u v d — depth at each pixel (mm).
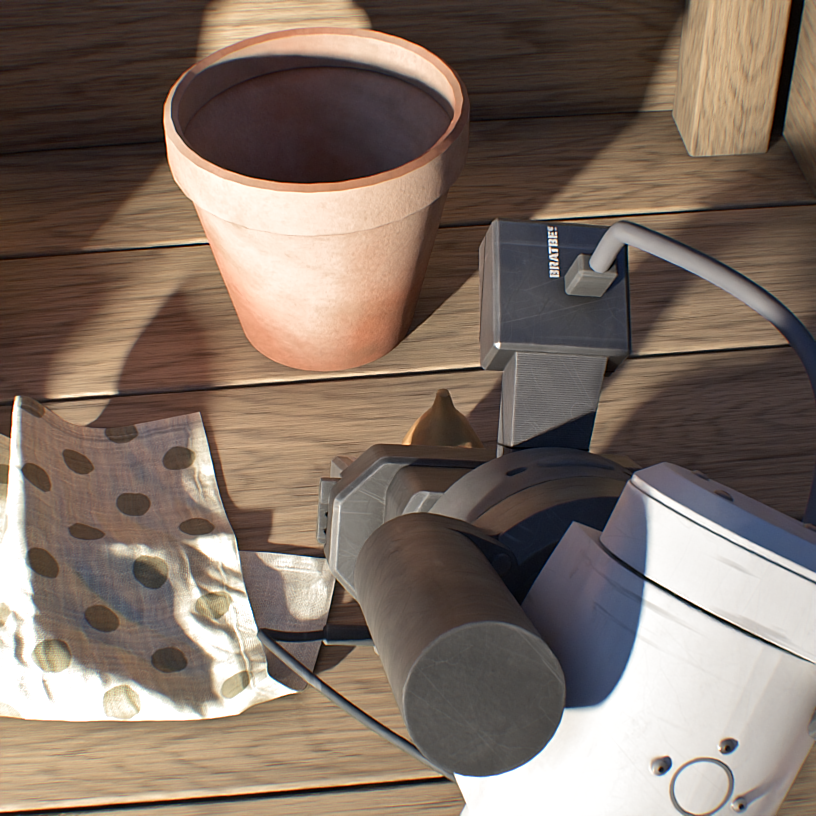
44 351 750
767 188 842
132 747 585
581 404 478
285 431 708
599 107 890
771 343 751
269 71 738
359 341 724
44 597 608
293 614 629
